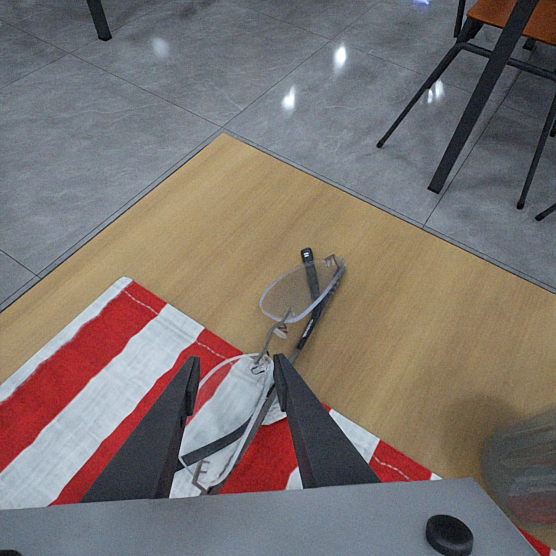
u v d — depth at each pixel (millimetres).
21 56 1616
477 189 1342
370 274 216
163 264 213
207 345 188
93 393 174
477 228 1248
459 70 1735
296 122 1483
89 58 1634
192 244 221
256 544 53
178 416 117
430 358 192
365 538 55
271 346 191
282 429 169
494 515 59
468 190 1337
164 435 106
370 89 1622
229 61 1677
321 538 54
